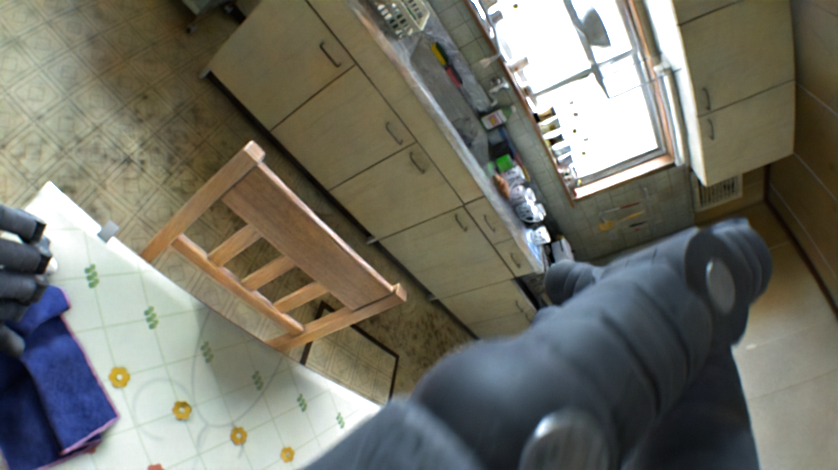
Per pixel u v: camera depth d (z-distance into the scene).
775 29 0.997
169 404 0.385
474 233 1.807
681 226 2.253
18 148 0.687
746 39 1.065
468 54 1.666
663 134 1.898
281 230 0.568
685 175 1.960
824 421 1.066
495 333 2.510
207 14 1.461
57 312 0.291
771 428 1.239
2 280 0.194
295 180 1.680
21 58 0.703
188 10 1.363
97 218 0.873
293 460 0.503
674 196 2.085
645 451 0.056
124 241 0.931
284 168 1.640
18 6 0.681
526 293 2.151
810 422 1.116
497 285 2.096
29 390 0.240
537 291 2.115
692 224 2.225
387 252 2.087
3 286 0.196
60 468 0.243
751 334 1.586
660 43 1.397
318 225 0.564
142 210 1.010
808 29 0.924
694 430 0.051
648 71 1.656
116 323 0.364
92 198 0.871
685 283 0.053
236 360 0.492
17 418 0.220
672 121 1.609
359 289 0.661
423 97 1.299
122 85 1.030
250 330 1.225
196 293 1.094
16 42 0.685
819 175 1.243
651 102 1.812
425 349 2.128
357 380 1.582
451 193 1.638
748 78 1.173
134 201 0.993
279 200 0.529
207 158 1.289
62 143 0.813
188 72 1.302
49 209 0.324
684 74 1.282
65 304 0.304
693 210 2.146
